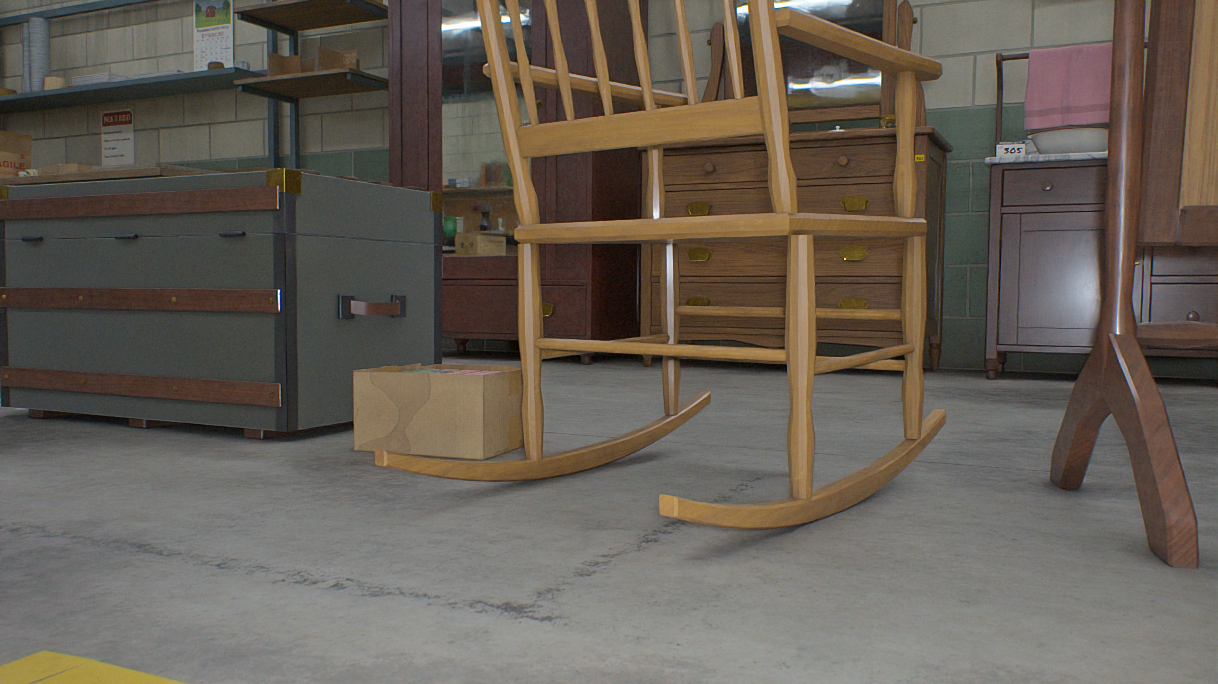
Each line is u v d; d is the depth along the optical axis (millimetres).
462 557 1100
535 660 795
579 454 1620
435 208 2299
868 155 3482
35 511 1310
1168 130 1319
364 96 5105
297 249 1910
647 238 1352
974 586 1005
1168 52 1304
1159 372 3611
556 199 4010
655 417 2338
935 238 3730
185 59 5641
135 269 2060
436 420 1756
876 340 3506
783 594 974
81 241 2128
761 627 877
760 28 1161
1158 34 1303
